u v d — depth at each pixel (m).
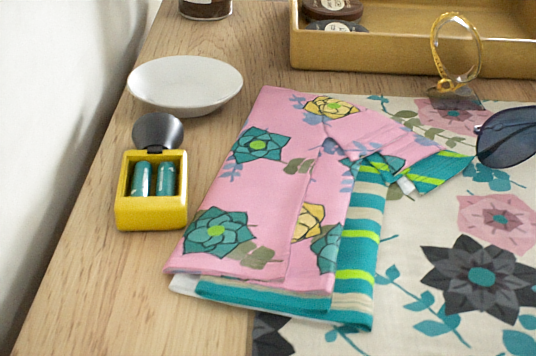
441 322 0.431
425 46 0.708
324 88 0.695
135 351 0.403
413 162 0.566
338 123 0.608
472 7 0.884
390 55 0.714
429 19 0.851
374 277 0.460
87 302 0.434
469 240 0.500
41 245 0.508
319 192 0.523
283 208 0.500
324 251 0.458
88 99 0.623
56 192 0.539
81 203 0.518
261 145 0.572
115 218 0.485
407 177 0.561
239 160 0.555
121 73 0.755
